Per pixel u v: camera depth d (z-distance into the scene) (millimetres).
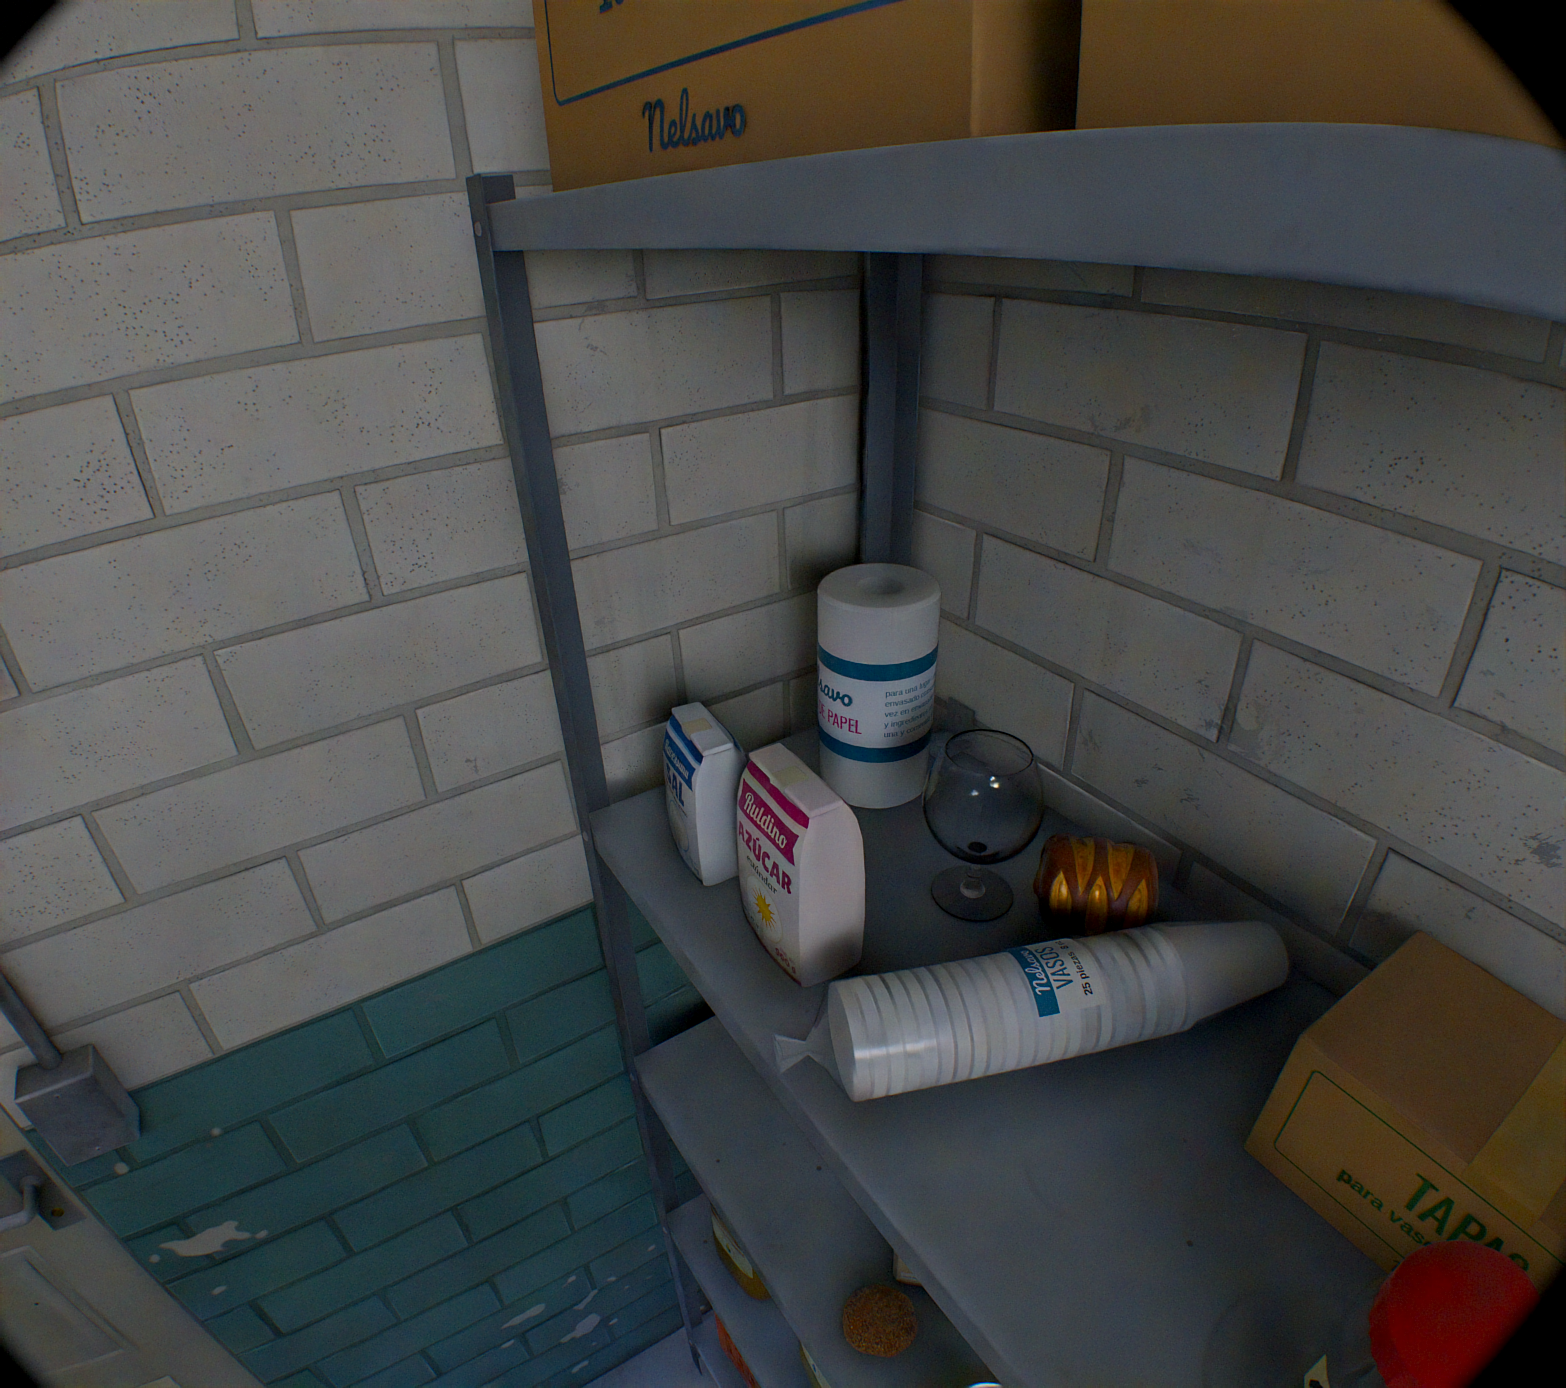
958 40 280
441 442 725
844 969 683
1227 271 181
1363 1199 452
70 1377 1023
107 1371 1058
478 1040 1034
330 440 677
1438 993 483
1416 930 577
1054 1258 483
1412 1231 425
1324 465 545
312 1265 1045
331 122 580
